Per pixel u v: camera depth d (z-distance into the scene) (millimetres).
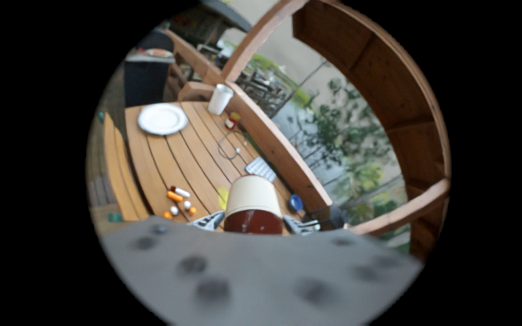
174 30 1474
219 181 448
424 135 433
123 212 104
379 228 517
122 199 118
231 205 124
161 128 343
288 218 117
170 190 292
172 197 276
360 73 774
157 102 792
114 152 135
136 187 220
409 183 846
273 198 145
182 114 442
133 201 164
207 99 717
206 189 391
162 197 261
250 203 118
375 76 626
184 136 422
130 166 224
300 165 679
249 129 742
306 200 745
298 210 645
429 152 431
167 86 1206
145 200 241
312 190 693
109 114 391
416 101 355
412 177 824
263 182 159
